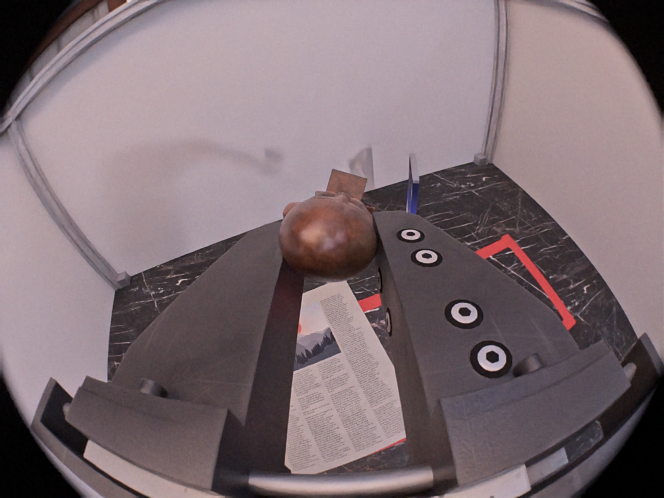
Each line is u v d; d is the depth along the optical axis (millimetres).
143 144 387
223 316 56
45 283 289
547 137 454
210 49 324
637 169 227
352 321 441
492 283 55
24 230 245
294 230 65
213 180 498
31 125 215
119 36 229
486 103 564
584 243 433
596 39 176
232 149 469
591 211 391
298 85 425
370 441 308
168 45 288
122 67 272
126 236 495
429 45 424
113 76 274
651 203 208
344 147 549
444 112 555
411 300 54
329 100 464
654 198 196
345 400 355
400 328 56
